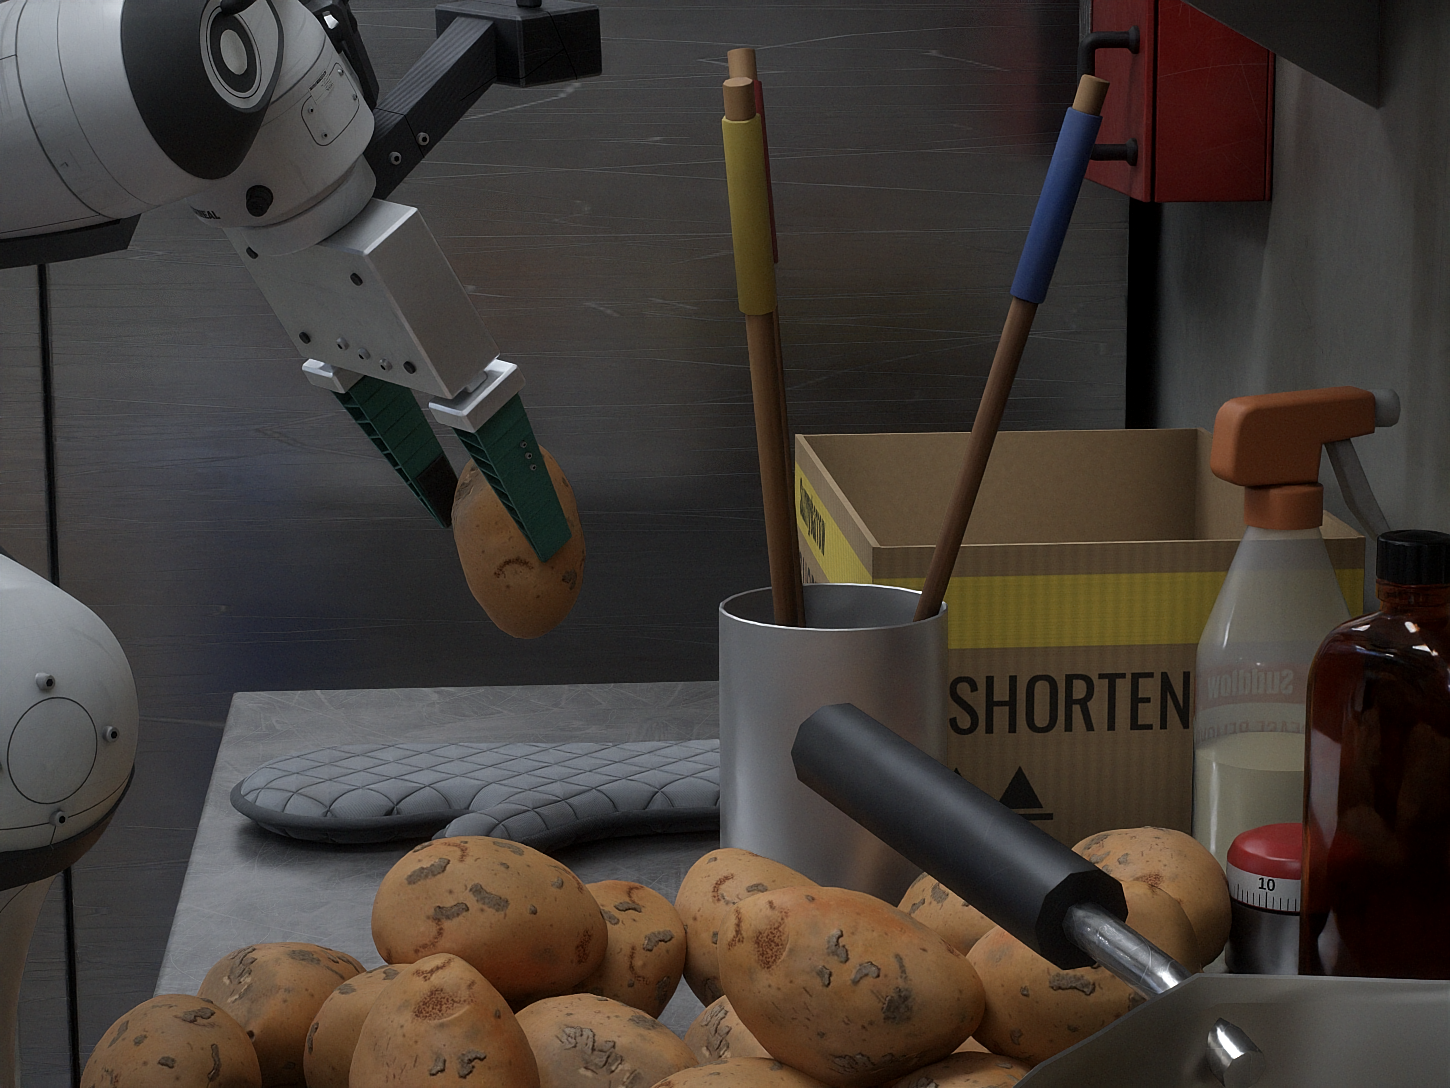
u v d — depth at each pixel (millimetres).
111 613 2358
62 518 2342
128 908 2398
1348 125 1902
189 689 2372
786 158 2338
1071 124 1427
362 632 2375
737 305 2355
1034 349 2379
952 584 1623
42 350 2323
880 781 908
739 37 2320
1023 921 837
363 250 1404
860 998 1151
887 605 1545
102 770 1005
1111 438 1981
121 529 2347
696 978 1356
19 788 981
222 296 2323
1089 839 1473
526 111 2317
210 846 1664
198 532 2352
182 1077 1183
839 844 1469
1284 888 1425
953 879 871
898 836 897
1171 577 1632
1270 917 1431
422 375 1449
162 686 2370
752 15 2318
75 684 993
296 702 1968
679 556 2385
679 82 2322
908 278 2361
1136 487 1988
